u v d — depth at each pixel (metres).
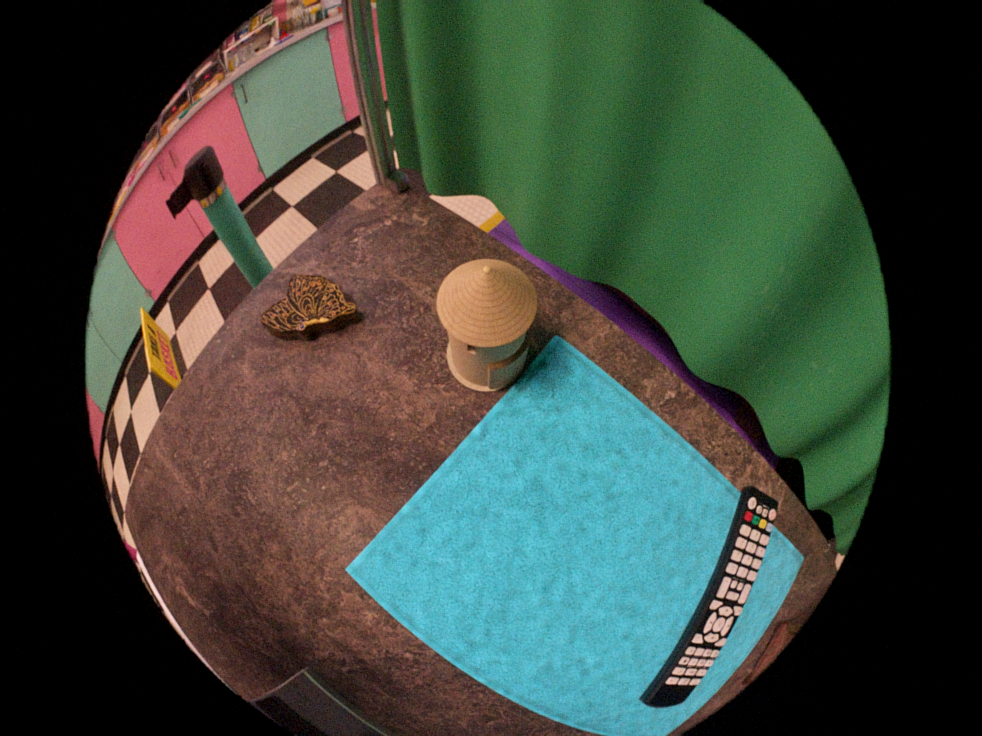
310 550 0.228
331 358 0.291
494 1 0.157
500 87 0.228
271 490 0.245
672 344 0.403
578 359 0.286
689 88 0.135
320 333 0.300
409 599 0.214
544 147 0.230
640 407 0.270
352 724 0.146
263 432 0.264
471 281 0.208
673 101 0.151
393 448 0.262
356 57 0.221
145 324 0.446
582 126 0.200
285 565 0.220
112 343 0.993
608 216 0.252
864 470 0.125
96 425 0.840
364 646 0.198
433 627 0.206
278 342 0.297
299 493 0.245
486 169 0.327
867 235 0.072
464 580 0.221
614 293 0.430
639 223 0.247
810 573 0.186
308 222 1.542
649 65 0.136
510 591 0.218
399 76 0.272
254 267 0.610
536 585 0.219
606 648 0.195
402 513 0.239
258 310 0.311
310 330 0.291
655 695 0.150
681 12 0.085
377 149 0.322
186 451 0.251
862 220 0.070
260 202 1.645
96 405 0.851
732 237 0.187
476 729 0.166
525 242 0.327
